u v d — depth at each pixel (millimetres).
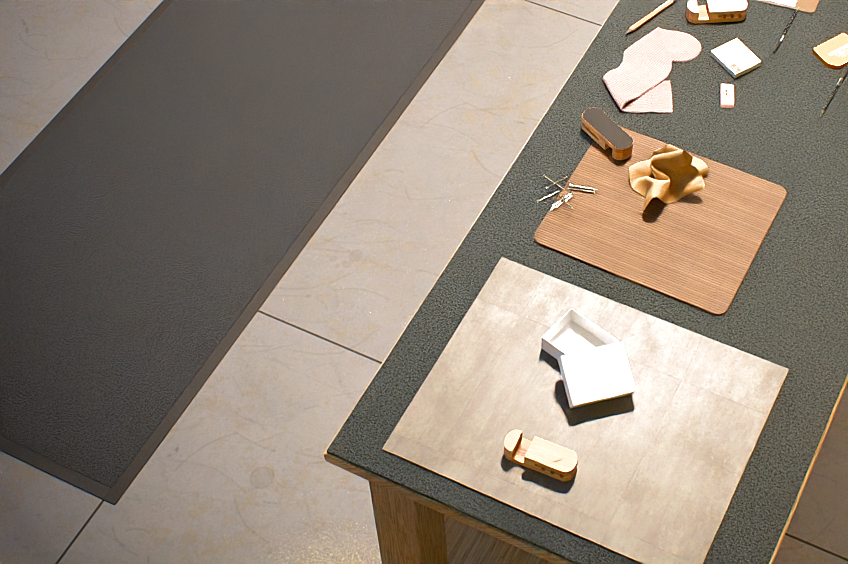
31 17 4131
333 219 3684
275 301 3526
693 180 2681
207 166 3785
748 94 2865
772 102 2852
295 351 3437
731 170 2738
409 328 2519
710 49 2942
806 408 2423
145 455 3261
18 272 3571
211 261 3595
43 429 3299
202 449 3274
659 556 2254
